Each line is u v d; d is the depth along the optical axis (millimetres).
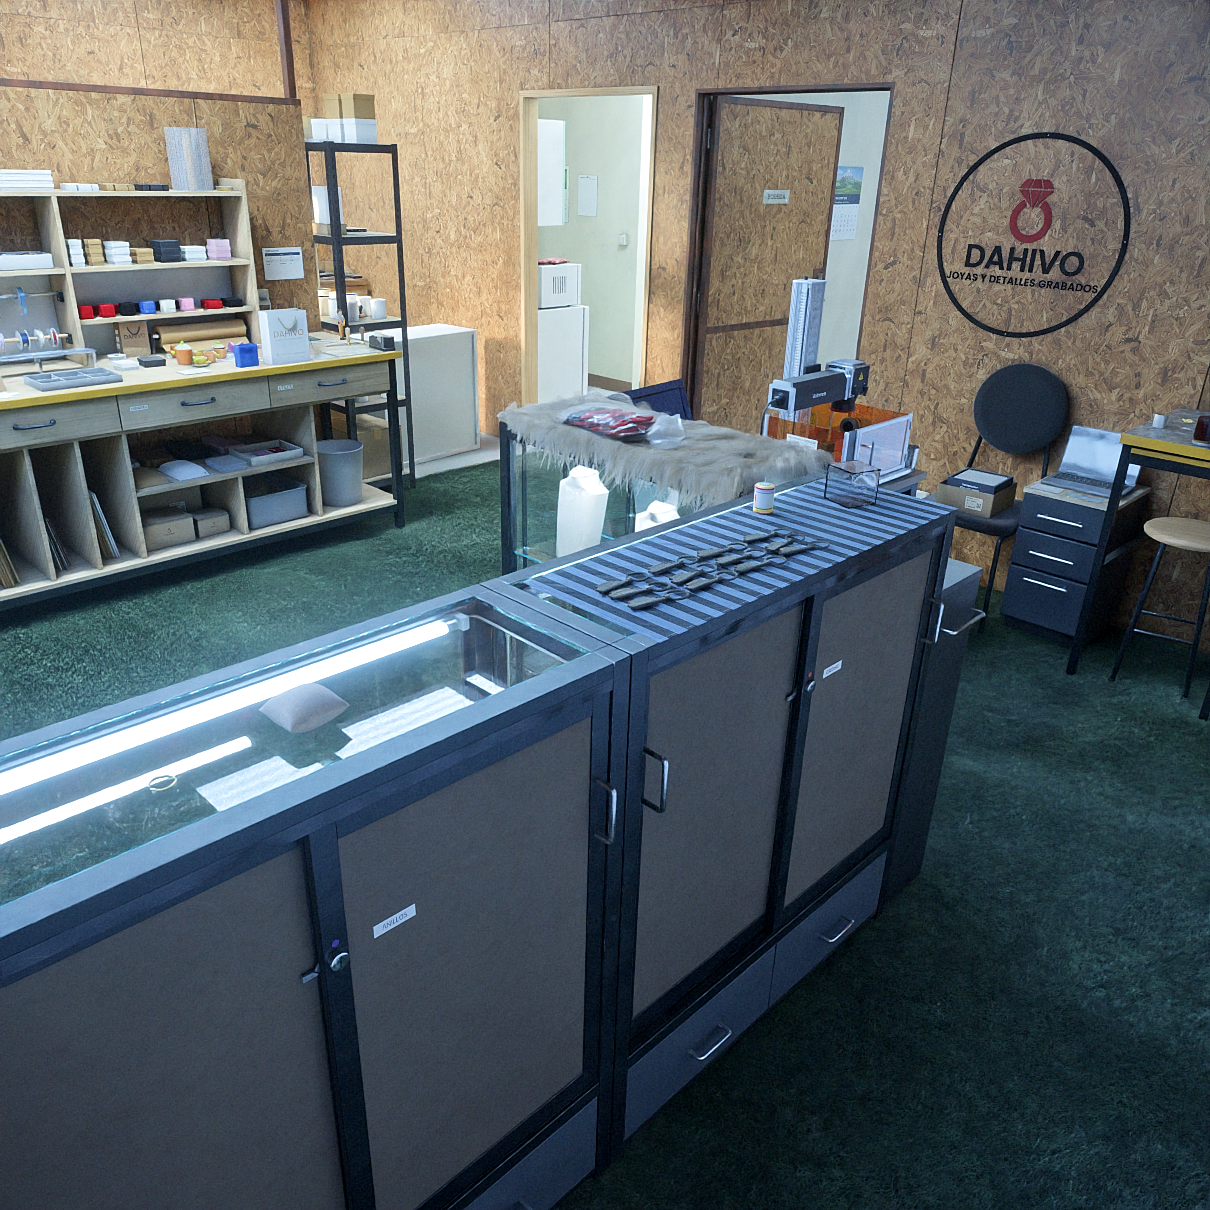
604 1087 1751
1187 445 3241
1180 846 2807
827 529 1923
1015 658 3889
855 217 6245
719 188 5161
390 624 1482
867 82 4286
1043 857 2758
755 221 5419
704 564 1722
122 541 4290
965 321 4275
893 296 4475
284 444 4694
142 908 968
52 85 3968
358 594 4280
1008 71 3880
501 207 6115
